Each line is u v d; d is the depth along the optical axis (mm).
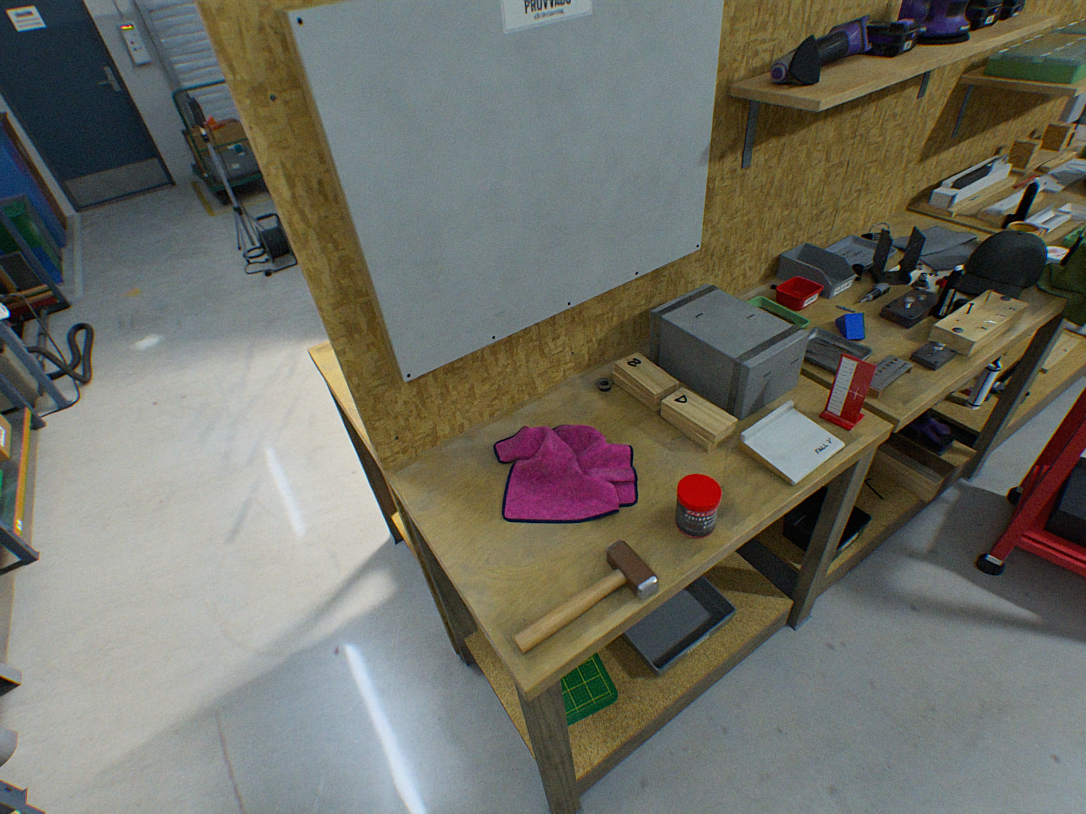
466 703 1733
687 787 1513
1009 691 1605
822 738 1566
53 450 2868
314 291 978
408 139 880
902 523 1980
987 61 1778
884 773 1492
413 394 1207
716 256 1531
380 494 2040
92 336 3676
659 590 985
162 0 5199
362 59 791
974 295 1537
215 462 2670
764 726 1602
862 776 1492
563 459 1155
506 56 898
